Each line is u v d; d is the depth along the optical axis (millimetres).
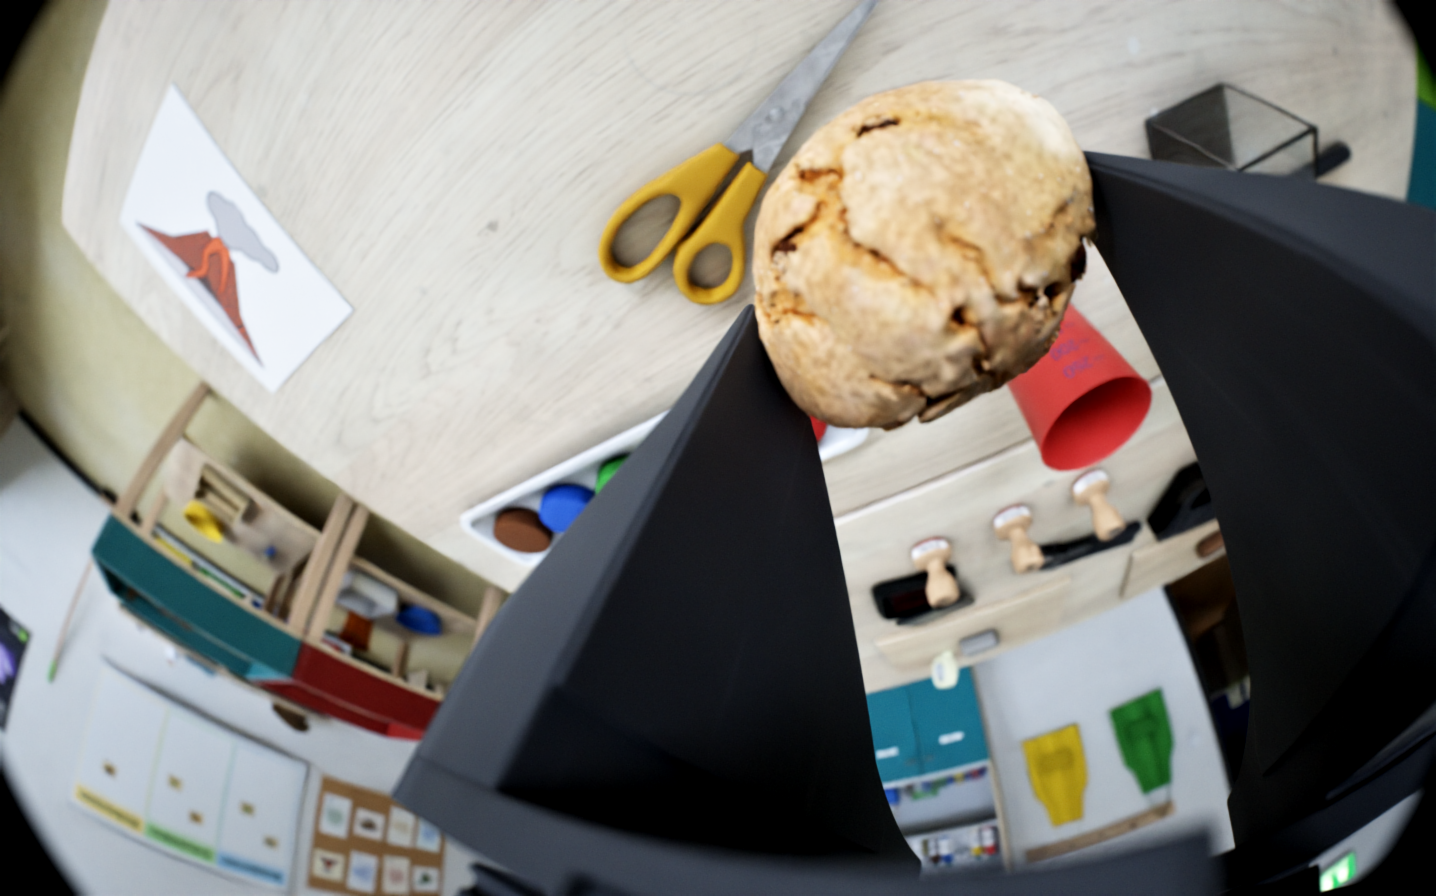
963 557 505
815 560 71
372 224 225
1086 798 1676
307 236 222
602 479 354
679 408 64
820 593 70
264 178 190
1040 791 1816
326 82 163
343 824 2063
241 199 194
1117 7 138
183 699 1559
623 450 357
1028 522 427
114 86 105
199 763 1432
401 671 1894
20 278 524
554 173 218
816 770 55
